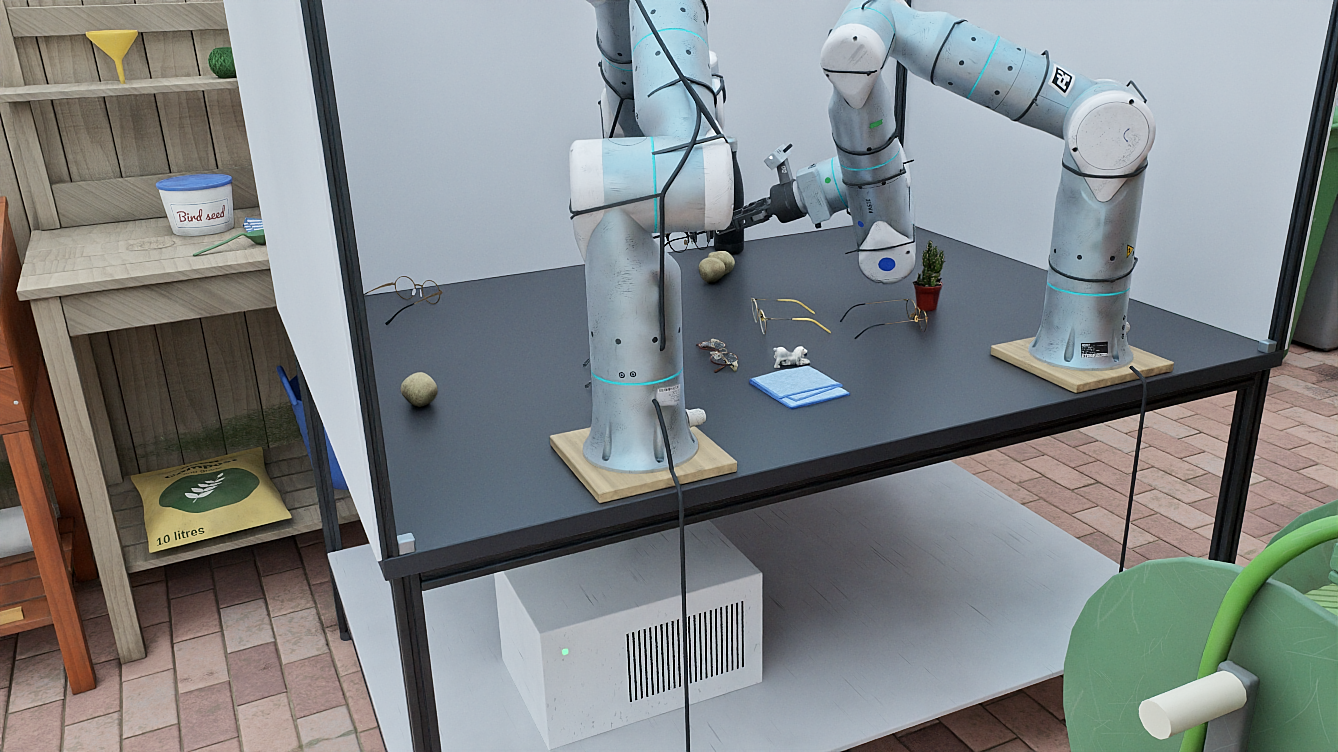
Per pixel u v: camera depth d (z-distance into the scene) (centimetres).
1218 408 354.9
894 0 175.9
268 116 157.3
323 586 269.8
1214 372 179.2
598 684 178.4
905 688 190.8
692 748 178.1
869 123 178.0
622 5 160.7
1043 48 222.2
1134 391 172.9
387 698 192.3
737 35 244.5
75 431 223.3
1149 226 205.6
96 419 269.7
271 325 288.9
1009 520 244.5
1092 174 163.9
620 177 132.3
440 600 220.6
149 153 264.0
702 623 183.4
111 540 233.2
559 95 232.2
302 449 292.1
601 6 161.9
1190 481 309.0
